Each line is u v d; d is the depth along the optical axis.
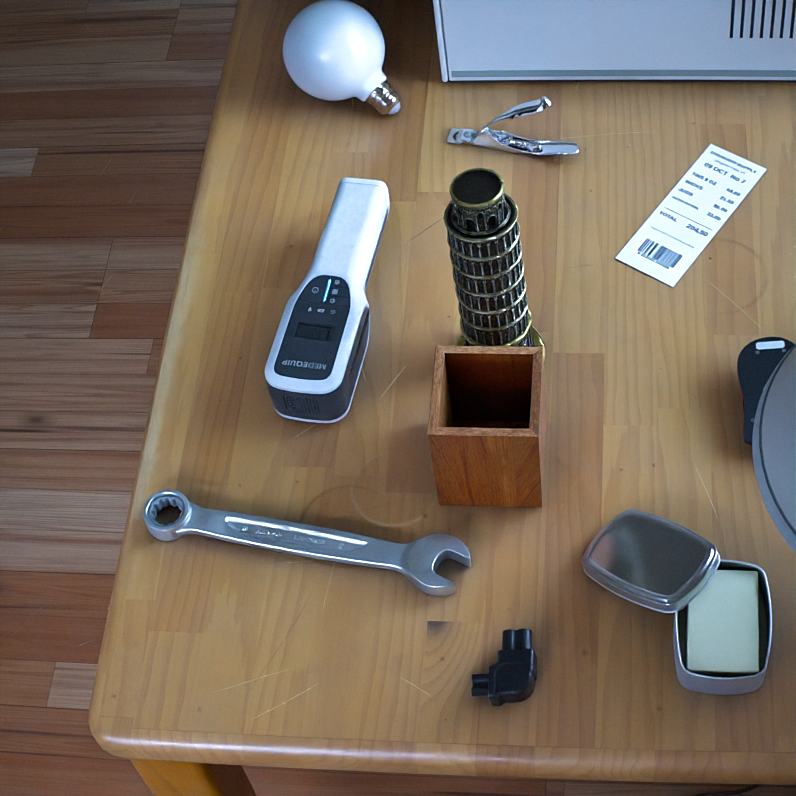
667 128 1.436
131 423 2.238
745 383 1.239
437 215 1.405
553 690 1.139
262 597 1.208
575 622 1.167
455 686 1.149
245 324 1.360
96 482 2.188
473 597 1.188
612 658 1.147
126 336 2.328
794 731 1.099
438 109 1.480
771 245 1.346
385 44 1.538
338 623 1.189
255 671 1.173
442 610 1.185
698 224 1.367
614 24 1.412
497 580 1.194
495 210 1.153
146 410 2.248
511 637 1.146
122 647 1.196
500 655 1.137
